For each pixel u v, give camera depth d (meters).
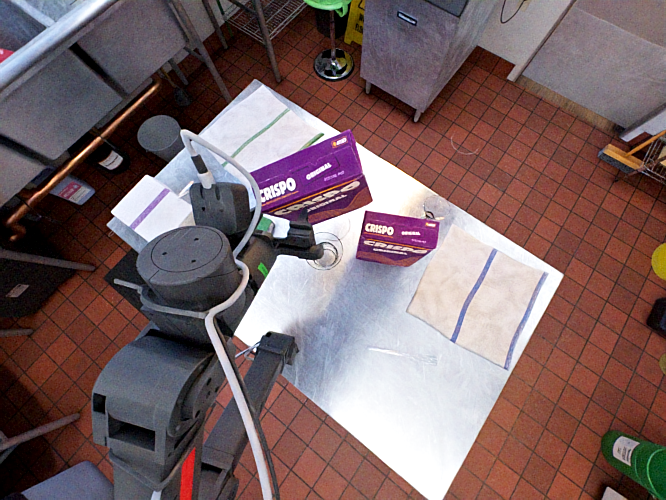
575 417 1.397
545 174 1.758
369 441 0.597
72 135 1.185
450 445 0.594
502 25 1.722
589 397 1.420
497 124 1.860
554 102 1.903
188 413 0.177
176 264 0.172
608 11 1.424
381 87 1.750
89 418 1.416
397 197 0.749
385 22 1.377
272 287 0.687
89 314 1.554
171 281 0.162
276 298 0.680
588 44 1.575
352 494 1.320
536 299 0.674
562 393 1.426
